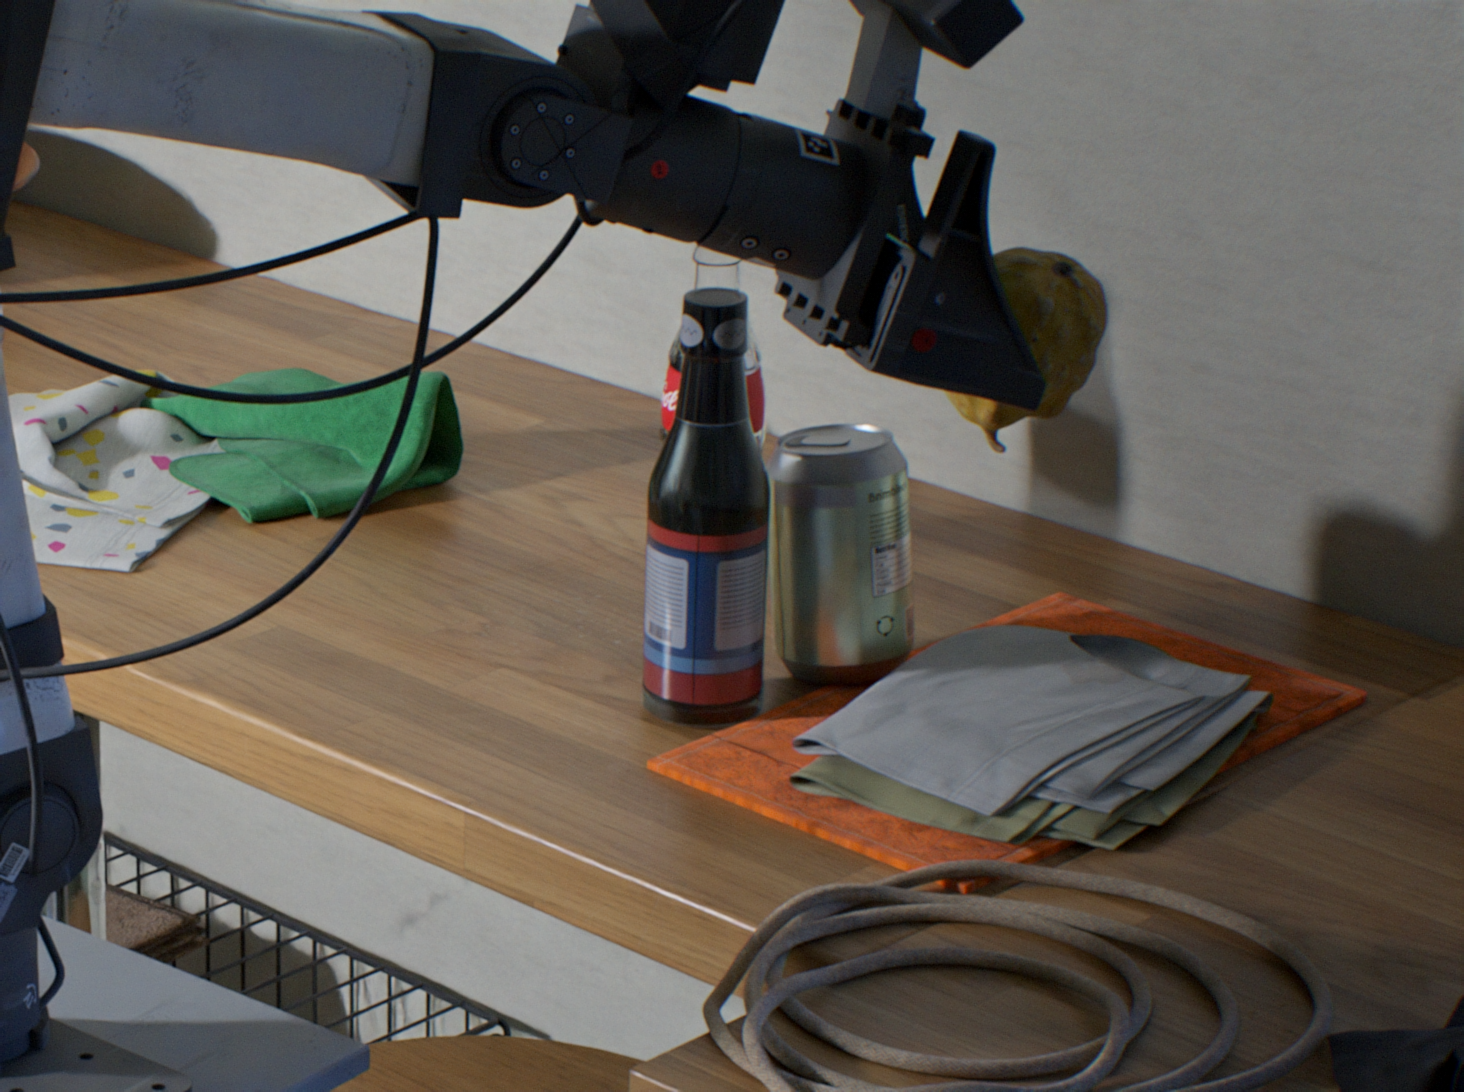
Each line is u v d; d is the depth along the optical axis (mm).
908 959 1744
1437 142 1982
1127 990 1724
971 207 1693
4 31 1534
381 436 2265
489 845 1899
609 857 1851
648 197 1685
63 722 1668
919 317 1704
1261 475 2112
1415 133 1989
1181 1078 1641
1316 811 1878
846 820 1870
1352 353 2051
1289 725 1955
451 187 1635
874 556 1980
